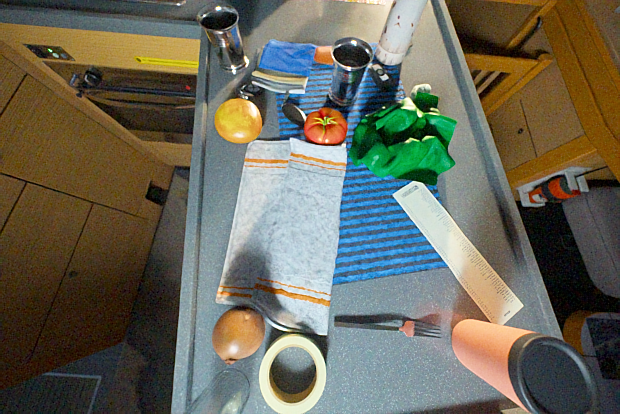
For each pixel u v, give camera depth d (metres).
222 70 0.508
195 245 0.371
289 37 0.551
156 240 1.269
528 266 0.379
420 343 0.349
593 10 0.854
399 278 0.378
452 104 0.503
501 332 0.275
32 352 0.742
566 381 0.231
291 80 0.477
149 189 1.280
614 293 0.872
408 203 0.418
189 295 0.344
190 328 0.333
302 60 0.501
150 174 1.216
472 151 0.465
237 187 0.420
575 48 0.851
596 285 0.911
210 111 0.472
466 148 0.467
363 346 0.344
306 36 0.554
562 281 1.059
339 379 0.330
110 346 1.042
